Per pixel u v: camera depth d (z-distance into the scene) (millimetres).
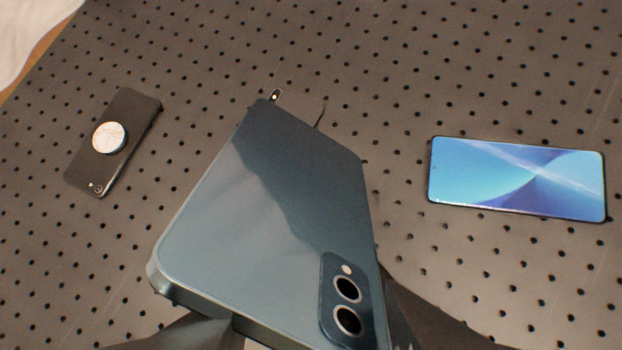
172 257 101
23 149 497
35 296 430
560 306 349
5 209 472
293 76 469
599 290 348
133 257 427
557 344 350
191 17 523
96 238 441
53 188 471
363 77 453
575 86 411
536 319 349
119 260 428
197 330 93
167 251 102
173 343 87
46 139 496
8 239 459
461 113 421
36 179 479
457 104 425
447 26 457
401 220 395
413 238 387
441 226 387
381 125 431
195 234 112
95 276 427
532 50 437
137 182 456
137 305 409
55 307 423
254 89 471
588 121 397
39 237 453
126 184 457
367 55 462
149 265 99
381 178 412
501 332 350
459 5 464
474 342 87
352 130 434
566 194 370
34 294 438
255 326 100
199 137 462
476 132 412
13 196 476
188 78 492
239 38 499
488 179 384
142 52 517
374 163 418
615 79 406
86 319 413
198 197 127
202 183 134
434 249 392
